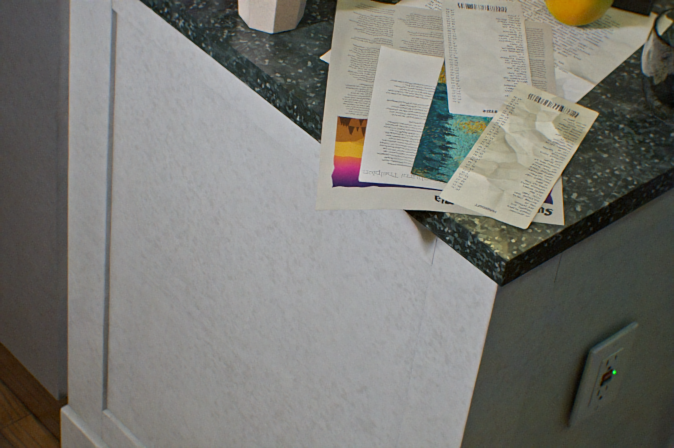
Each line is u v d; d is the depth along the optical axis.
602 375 1.823
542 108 1.635
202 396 2.076
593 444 1.960
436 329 1.654
